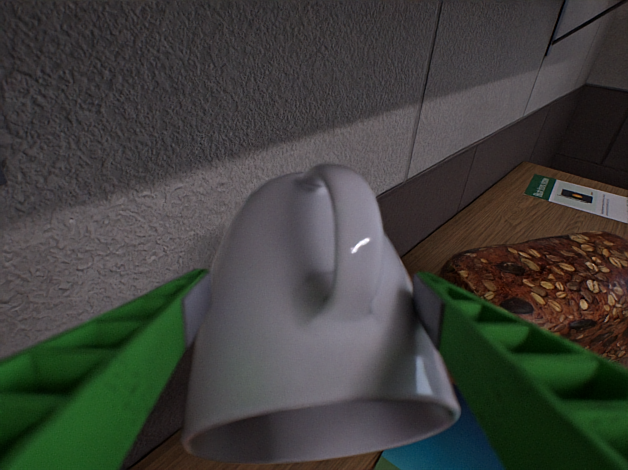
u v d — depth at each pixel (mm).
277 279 106
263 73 245
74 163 183
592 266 368
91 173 191
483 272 371
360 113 345
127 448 63
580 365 62
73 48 163
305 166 318
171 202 235
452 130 526
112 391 58
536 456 53
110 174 199
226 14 209
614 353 397
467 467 315
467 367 77
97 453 54
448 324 88
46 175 176
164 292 96
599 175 1284
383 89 356
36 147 168
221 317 108
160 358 78
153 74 193
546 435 51
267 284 106
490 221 684
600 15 637
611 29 1113
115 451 59
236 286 112
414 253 588
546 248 397
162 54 192
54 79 163
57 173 179
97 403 54
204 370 101
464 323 79
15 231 176
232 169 260
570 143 1308
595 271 361
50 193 181
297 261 110
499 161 793
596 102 1210
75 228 197
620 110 1174
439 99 454
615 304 344
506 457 61
